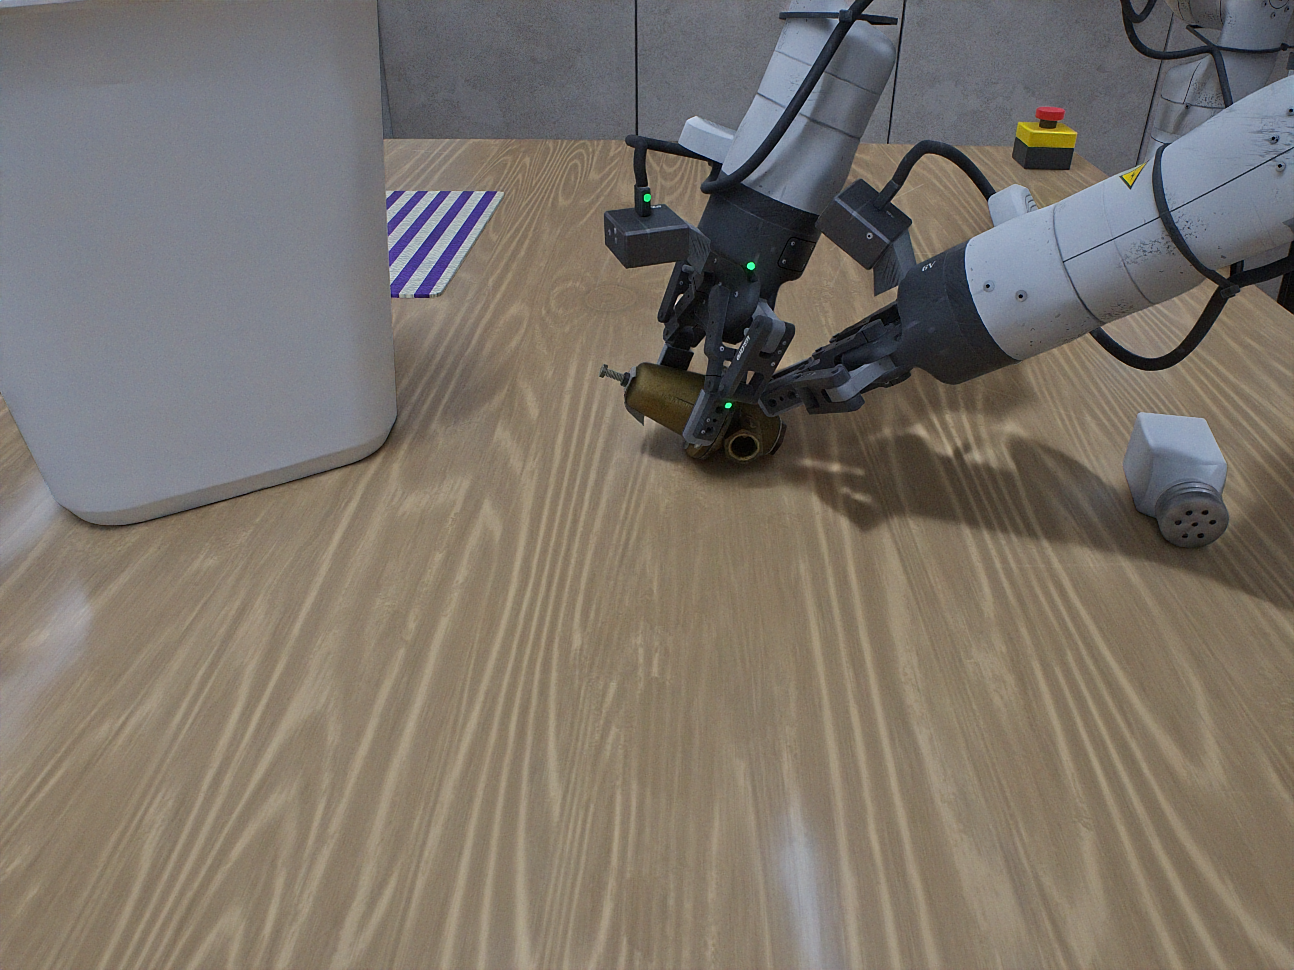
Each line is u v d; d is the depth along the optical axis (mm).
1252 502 647
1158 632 535
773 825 427
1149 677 505
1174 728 474
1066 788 443
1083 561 592
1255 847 414
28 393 555
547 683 503
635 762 458
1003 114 2417
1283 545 605
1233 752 460
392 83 2460
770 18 2331
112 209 518
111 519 618
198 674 508
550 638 533
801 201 576
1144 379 808
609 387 794
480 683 503
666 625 542
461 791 443
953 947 377
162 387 583
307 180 567
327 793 442
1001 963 371
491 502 649
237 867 408
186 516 635
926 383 801
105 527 624
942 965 370
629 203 1243
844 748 465
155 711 485
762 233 583
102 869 406
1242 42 903
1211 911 388
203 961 371
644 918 388
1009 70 2360
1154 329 899
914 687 500
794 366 644
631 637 534
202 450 618
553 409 762
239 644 528
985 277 509
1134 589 568
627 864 410
